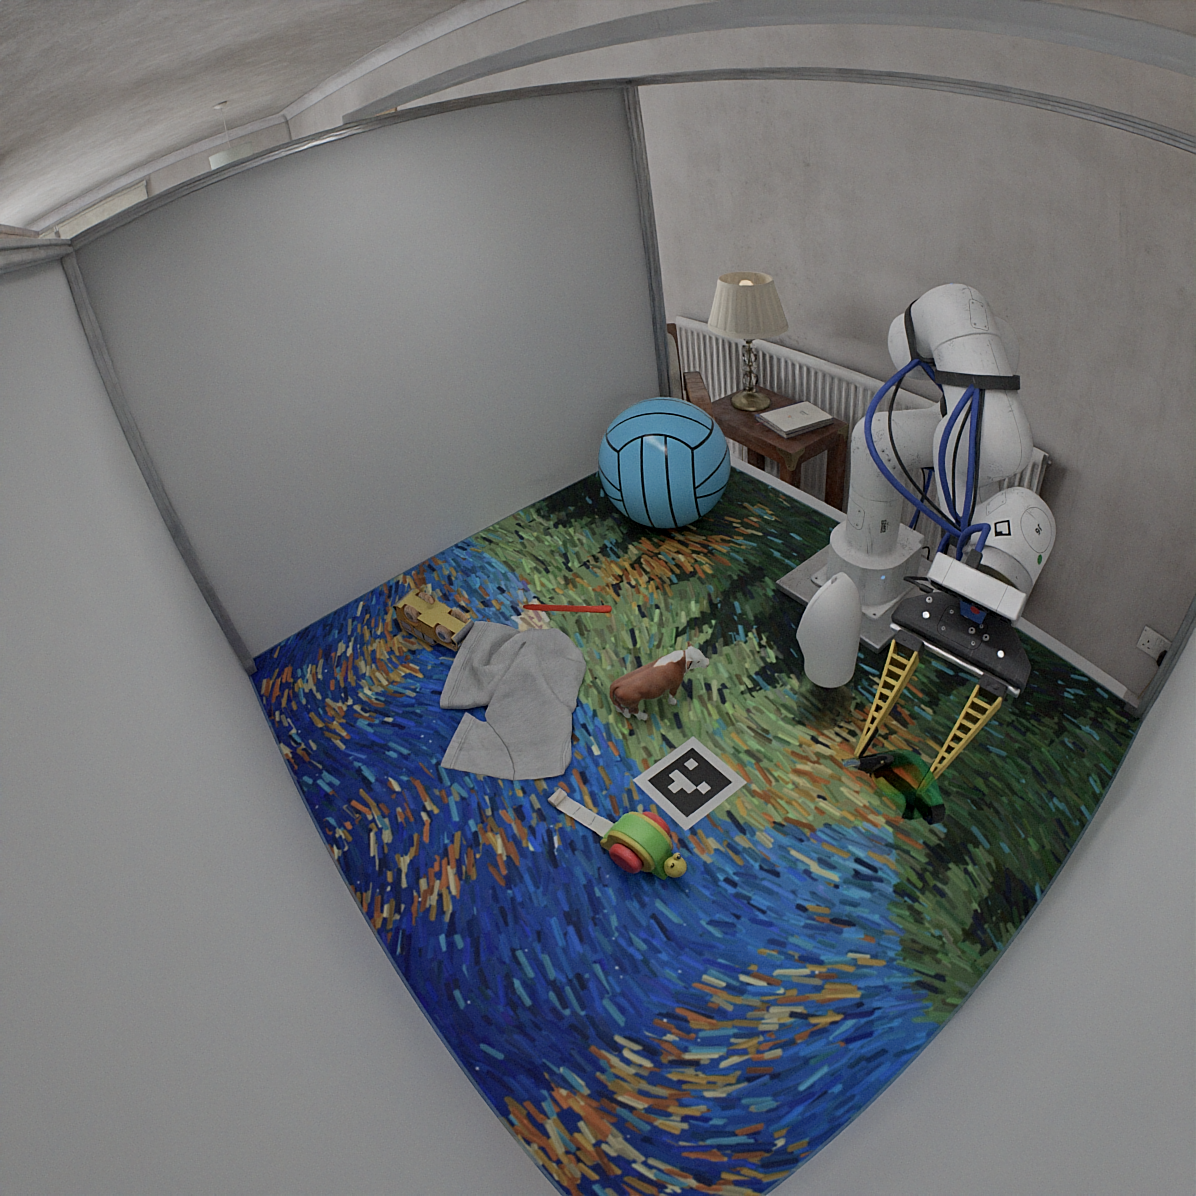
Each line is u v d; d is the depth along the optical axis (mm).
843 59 1407
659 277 1194
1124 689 791
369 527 1125
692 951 659
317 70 3105
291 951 351
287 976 310
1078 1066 125
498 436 1194
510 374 1144
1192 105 701
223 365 835
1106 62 817
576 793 831
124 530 526
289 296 845
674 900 708
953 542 622
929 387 1908
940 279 1656
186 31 1291
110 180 3975
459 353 1065
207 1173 108
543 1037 604
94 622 317
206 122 3470
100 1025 116
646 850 701
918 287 1735
